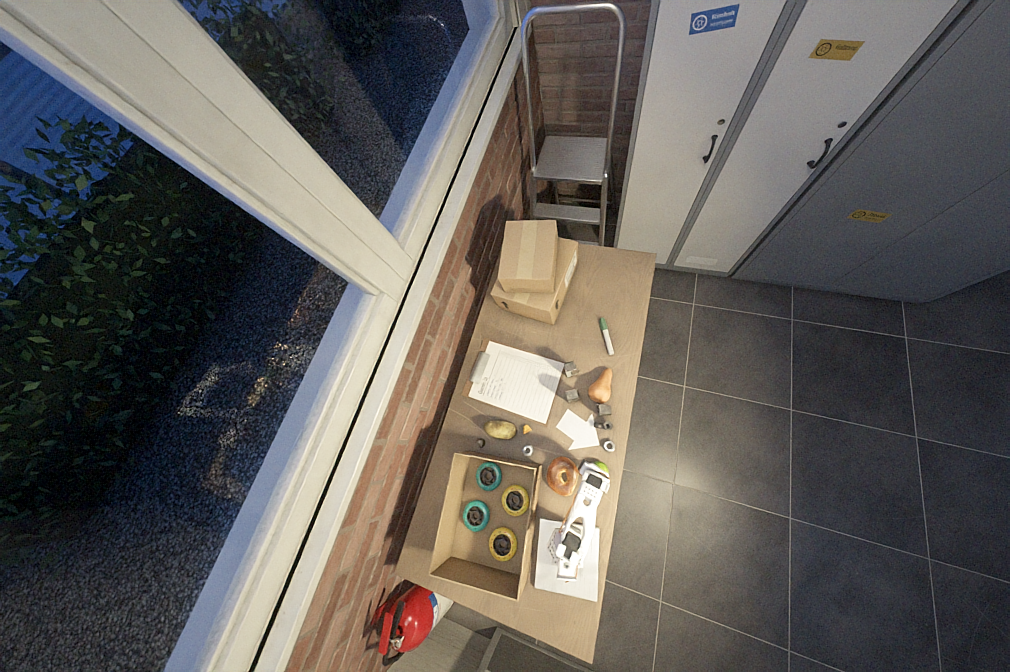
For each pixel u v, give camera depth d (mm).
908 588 1329
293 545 708
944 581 1318
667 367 1805
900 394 1566
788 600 1382
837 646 1308
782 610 1374
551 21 1339
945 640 1261
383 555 1018
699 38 901
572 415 1044
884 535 1399
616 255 1219
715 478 1582
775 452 1575
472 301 1309
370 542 938
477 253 1266
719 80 982
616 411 1026
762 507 1509
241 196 502
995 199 1093
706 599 1431
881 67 857
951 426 1488
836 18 794
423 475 1181
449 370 1222
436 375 1131
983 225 1190
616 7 969
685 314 1891
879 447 1509
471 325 1350
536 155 1754
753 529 1487
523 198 1685
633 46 1347
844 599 1352
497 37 1154
